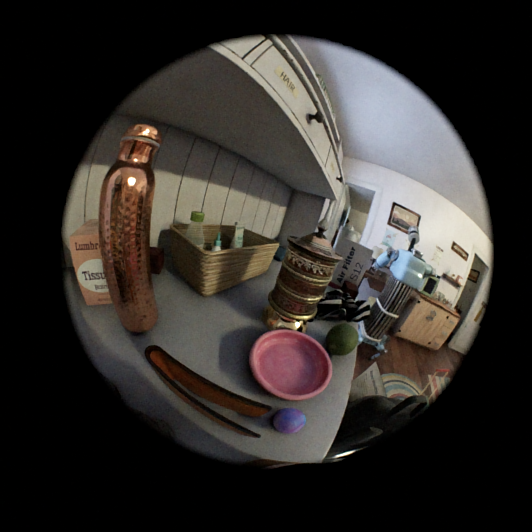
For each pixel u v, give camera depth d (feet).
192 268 0.817
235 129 0.765
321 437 0.175
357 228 20.639
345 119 3.514
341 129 4.306
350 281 1.559
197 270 0.804
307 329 0.865
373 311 3.912
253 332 0.725
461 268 3.092
